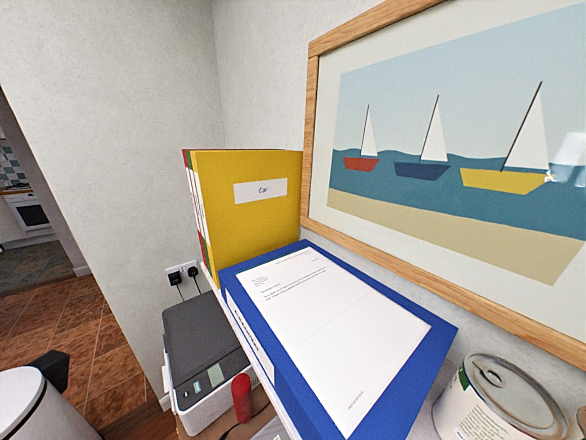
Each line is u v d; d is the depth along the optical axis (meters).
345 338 0.265
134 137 0.678
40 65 0.506
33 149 0.547
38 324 1.700
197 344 0.652
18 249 2.842
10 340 1.552
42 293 2.046
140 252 0.814
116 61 0.590
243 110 0.668
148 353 0.994
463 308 0.258
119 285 0.806
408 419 0.186
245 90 0.627
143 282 0.862
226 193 0.377
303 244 0.511
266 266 0.416
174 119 0.732
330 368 0.229
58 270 2.414
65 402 0.849
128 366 1.409
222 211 0.385
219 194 0.369
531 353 0.228
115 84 0.605
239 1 0.541
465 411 0.191
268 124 0.566
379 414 0.190
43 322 1.721
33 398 0.699
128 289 0.833
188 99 0.738
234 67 0.650
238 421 0.546
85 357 1.456
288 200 0.486
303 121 0.448
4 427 0.618
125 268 0.799
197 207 0.415
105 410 1.170
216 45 0.722
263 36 0.492
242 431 0.564
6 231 2.725
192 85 0.730
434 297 0.305
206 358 0.610
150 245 0.829
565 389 0.211
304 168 0.451
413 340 0.264
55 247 2.924
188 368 0.581
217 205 0.374
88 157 0.623
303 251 0.477
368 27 0.271
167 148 0.750
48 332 1.633
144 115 0.674
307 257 0.453
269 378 0.270
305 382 0.215
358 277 0.389
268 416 0.598
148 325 0.943
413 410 0.193
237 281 0.370
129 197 0.727
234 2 0.562
